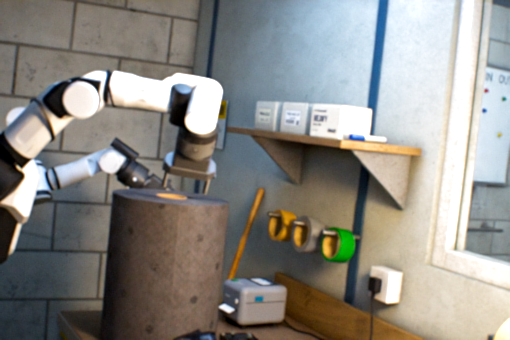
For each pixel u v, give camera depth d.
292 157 2.350
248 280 2.206
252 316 2.120
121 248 1.798
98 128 3.101
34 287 3.033
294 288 2.313
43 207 3.019
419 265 1.840
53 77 2.985
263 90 2.661
